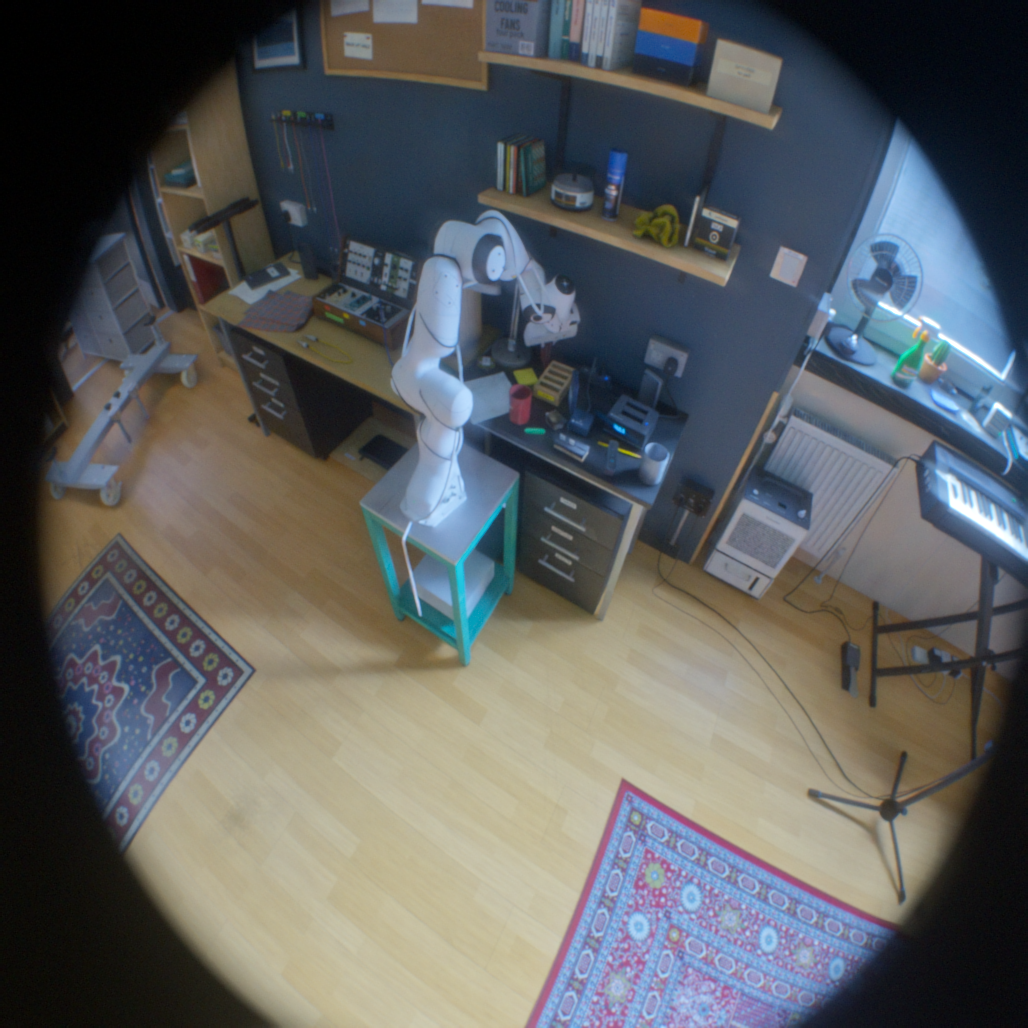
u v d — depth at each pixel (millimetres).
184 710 1611
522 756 1658
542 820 1539
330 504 2251
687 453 1832
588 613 2018
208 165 1802
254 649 1792
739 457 1720
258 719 1637
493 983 1253
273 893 1322
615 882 1437
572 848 1495
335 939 1274
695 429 1747
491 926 1344
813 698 1858
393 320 1739
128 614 1800
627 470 1469
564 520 1609
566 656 1894
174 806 1417
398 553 2119
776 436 1879
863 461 1719
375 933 1300
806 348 1560
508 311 1857
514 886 1416
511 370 1729
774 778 1662
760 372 1484
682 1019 1208
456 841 1480
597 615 2015
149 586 1890
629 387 1786
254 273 2058
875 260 1372
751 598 2128
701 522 2011
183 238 2188
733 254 1223
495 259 1031
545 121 1335
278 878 1350
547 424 1567
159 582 1907
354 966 1238
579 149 1342
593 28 937
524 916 1368
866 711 1832
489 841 1488
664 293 1493
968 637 1970
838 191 1064
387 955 1268
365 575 2038
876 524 1936
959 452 1554
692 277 1415
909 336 1548
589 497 1567
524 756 1658
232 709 1645
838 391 1701
